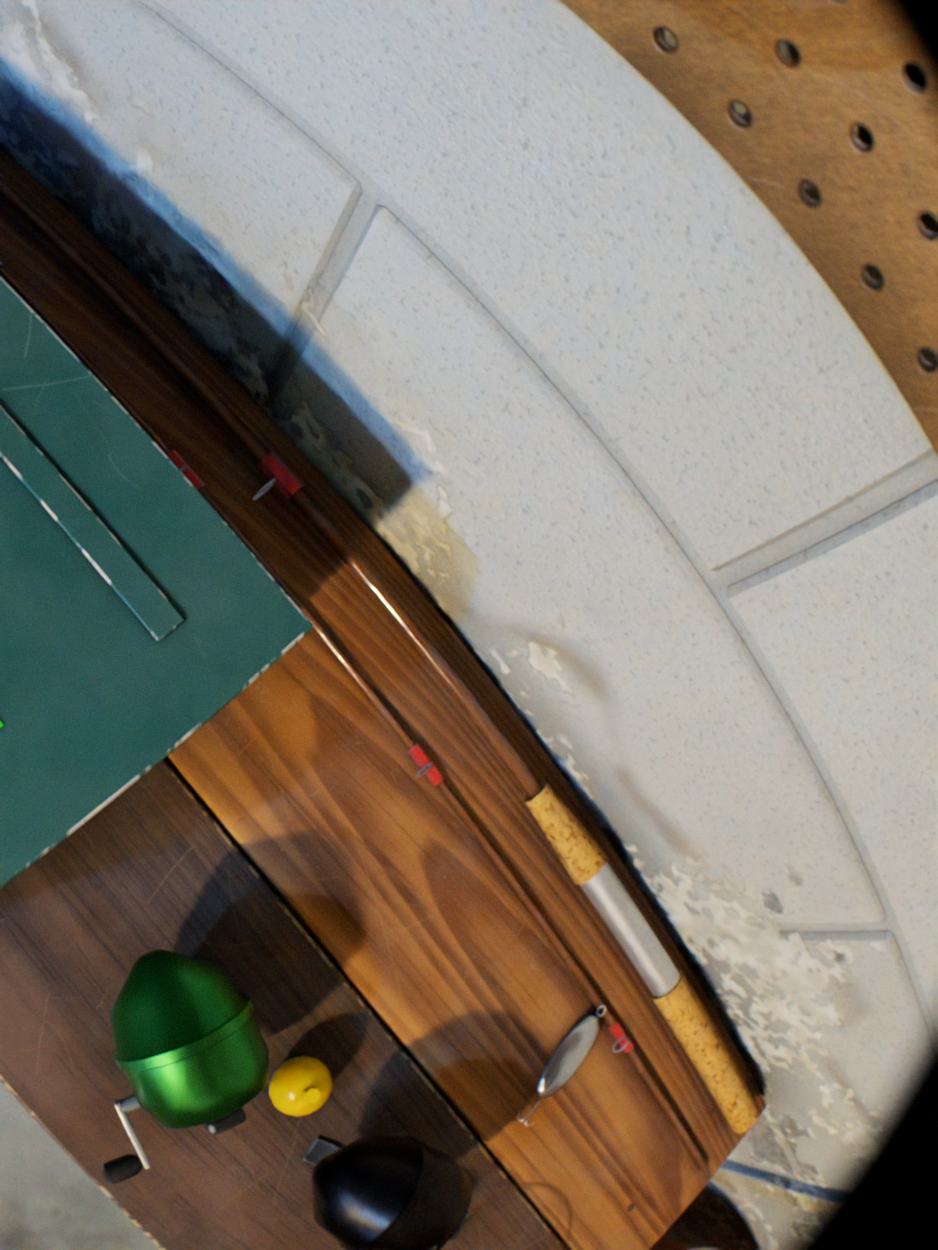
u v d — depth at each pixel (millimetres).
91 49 425
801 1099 353
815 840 284
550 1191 387
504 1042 417
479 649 479
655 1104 396
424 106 280
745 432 237
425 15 250
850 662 232
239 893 447
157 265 525
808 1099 345
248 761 465
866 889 258
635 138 212
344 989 431
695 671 322
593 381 293
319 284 414
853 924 276
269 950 439
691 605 306
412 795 458
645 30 163
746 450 241
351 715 470
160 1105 356
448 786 458
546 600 398
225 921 444
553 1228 384
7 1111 788
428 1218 324
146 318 533
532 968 428
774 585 256
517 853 447
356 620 484
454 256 320
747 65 142
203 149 411
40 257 545
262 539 497
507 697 477
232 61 354
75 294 538
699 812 362
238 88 360
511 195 274
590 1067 408
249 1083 353
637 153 215
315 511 483
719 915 377
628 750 396
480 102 257
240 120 374
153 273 535
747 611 276
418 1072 416
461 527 429
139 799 462
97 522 325
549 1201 385
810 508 224
